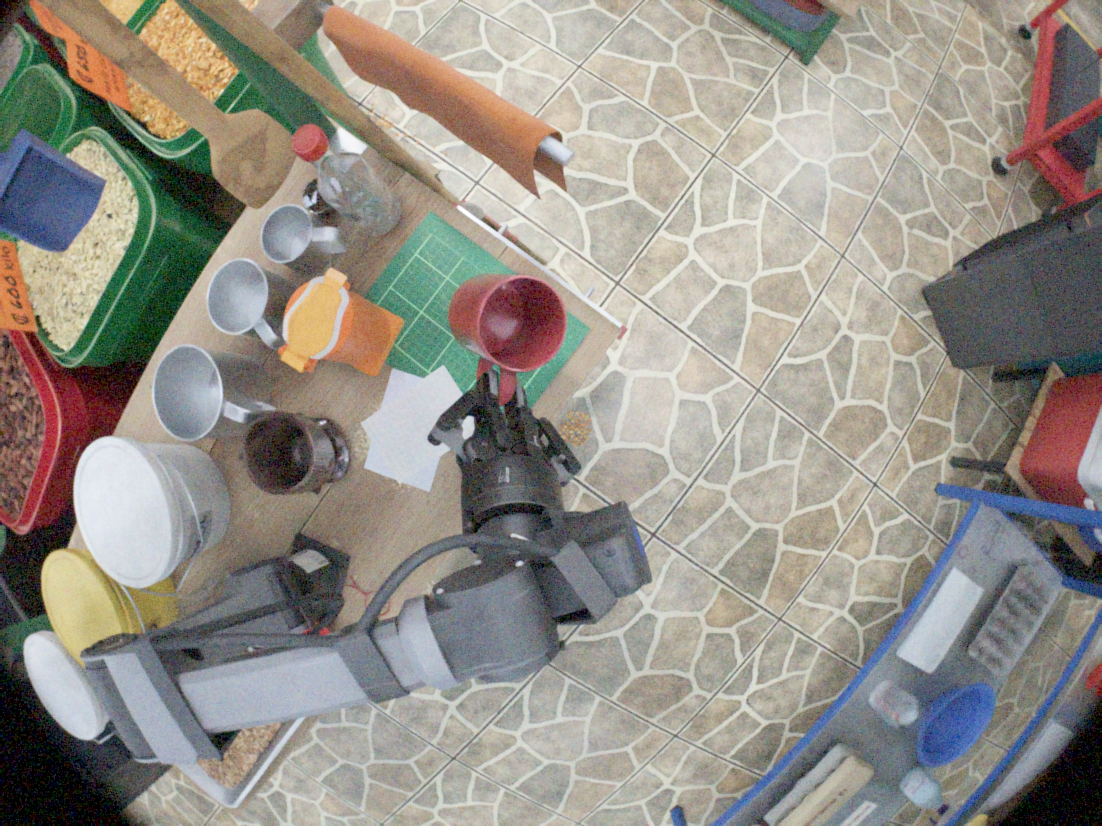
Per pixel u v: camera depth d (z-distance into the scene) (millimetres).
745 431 1446
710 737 1356
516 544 301
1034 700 1329
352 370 682
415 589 656
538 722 1365
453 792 1334
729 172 1515
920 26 1582
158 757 221
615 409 1453
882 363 1463
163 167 1119
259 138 498
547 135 476
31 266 686
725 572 1409
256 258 697
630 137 1524
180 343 685
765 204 1506
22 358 659
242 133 467
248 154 495
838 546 1413
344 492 667
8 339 683
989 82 1564
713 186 1510
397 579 271
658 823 1320
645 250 1492
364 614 264
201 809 1291
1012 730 1317
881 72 1556
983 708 1064
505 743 1357
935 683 1135
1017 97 1561
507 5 1570
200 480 603
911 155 1526
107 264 687
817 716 1357
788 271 1488
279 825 1298
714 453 1441
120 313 721
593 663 1385
